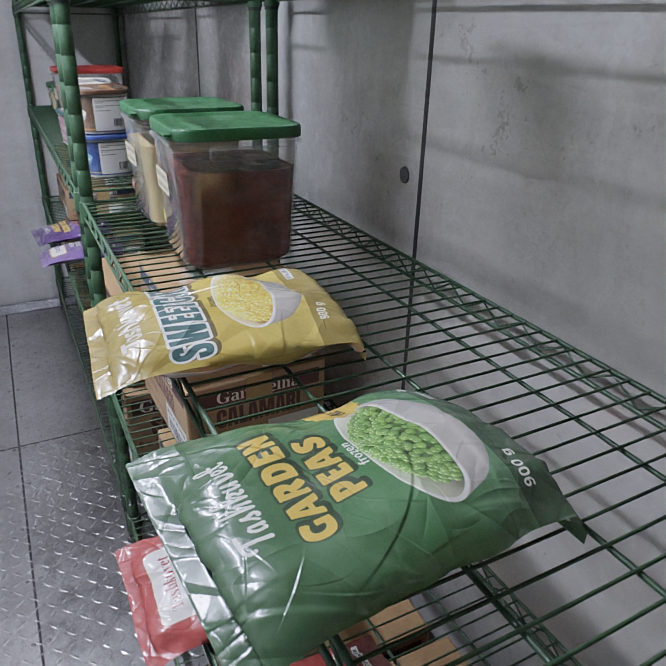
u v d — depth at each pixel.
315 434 0.425
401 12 0.900
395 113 0.961
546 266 0.739
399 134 0.961
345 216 1.167
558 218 0.709
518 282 0.786
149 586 0.817
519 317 0.753
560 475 0.779
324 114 1.169
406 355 1.059
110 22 2.658
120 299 0.657
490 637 0.982
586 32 0.628
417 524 0.355
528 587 0.875
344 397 1.314
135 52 2.544
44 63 2.606
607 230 0.651
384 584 0.326
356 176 1.103
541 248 0.741
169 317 0.594
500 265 0.811
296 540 0.343
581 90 0.648
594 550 0.412
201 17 1.710
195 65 1.836
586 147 0.656
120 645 1.379
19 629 1.404
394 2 0.910
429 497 0.368
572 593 0.795
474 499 0.375
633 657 0.719
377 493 0.371
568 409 0.748
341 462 0.397
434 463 0.395
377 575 0.327
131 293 0.672
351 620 0.311
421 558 0.343
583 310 0.700
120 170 1.392
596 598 0.758
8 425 2.128
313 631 0.301
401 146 0.963
